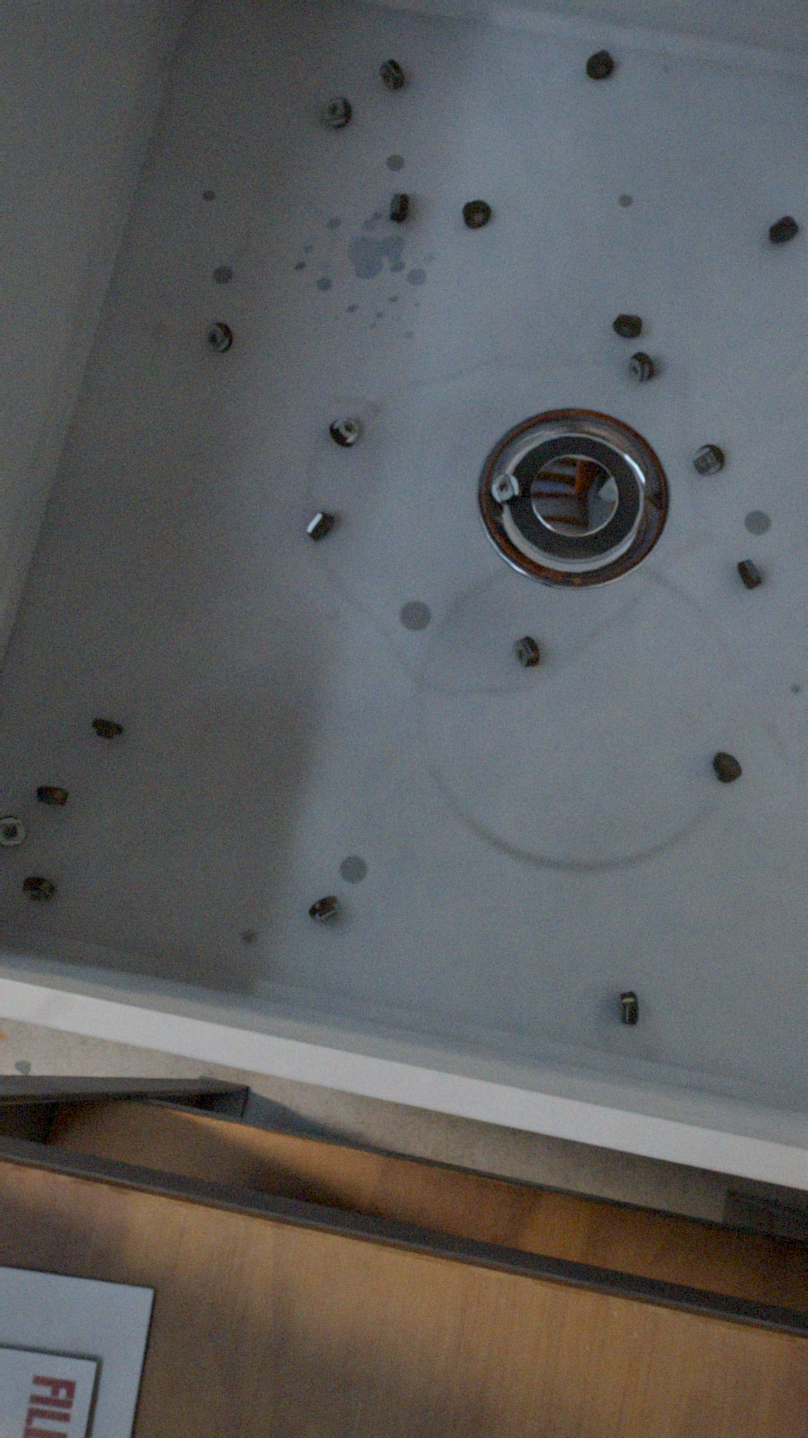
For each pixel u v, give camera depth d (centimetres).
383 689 64.6
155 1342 29.3
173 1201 30.0
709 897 62.3
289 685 64.7
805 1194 111.8
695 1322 29.3
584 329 68.8
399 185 70.7
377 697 64.6
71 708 64.5
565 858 62.8
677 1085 59.9
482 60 72.4
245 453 67.4
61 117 62.5
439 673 64.8
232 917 62.3
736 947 61.8
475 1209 64.1
